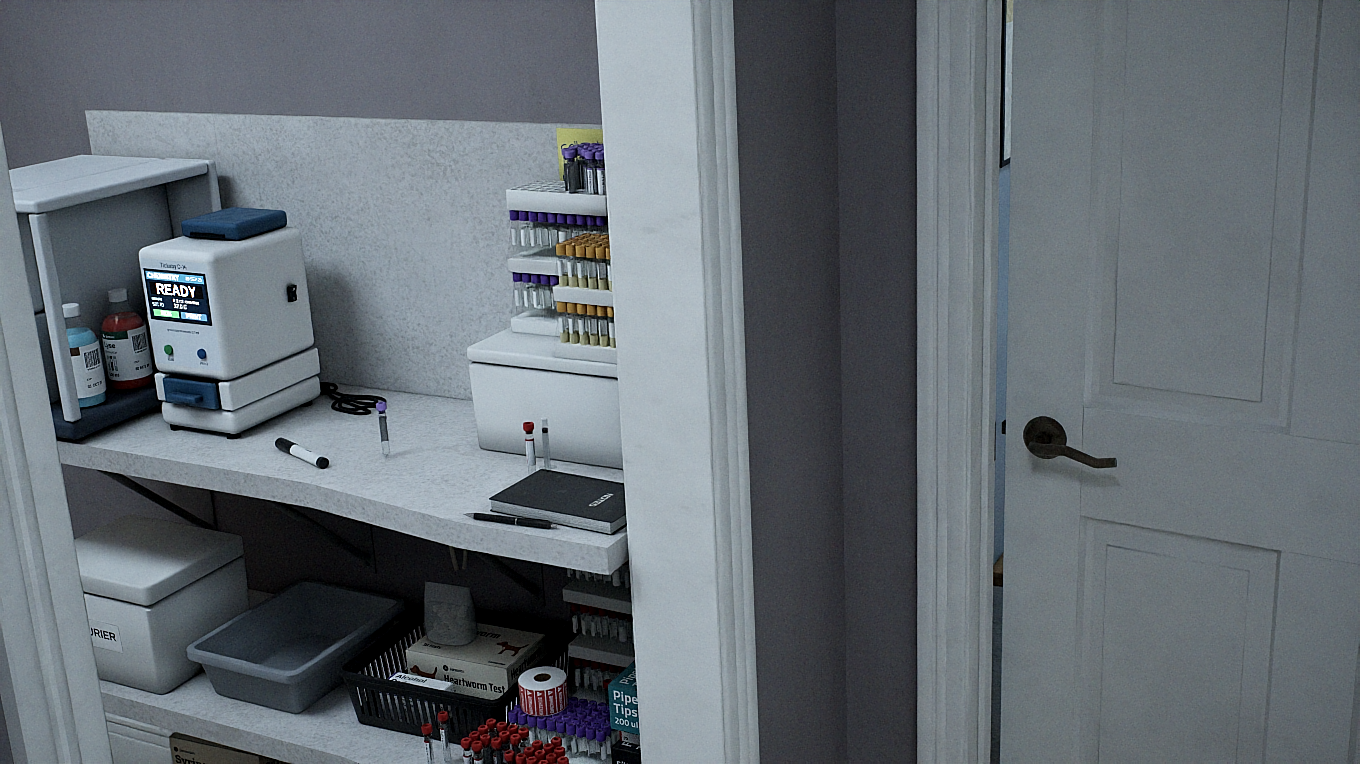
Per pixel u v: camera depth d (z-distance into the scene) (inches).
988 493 87.78
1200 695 88.96
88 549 104.53
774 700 83.57
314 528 103.29
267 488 88.83
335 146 99.43
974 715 91.47
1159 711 90.65
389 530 107.59
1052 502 90.58
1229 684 87.81
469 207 95.87
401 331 101.30
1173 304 83.50
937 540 87.24
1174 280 83.11
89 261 99.91
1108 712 92.49
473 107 94.16
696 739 78.71
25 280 37.41
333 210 101.04
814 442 85.05
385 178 98.28
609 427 86.22
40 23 109.28
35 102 111.80
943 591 88.10
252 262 94.26
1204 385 83.81
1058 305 87.00
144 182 97.75
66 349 93.61
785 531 82.60
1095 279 85.92
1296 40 76.76
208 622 103.48
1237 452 83.78
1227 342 82.49
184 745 108.03
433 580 107.00
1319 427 81.05
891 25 80.49
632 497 76.21
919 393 85.03
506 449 90.19
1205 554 86.73
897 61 80.89
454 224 96.78
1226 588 86.33
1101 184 84.25
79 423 95.11
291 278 97.50
